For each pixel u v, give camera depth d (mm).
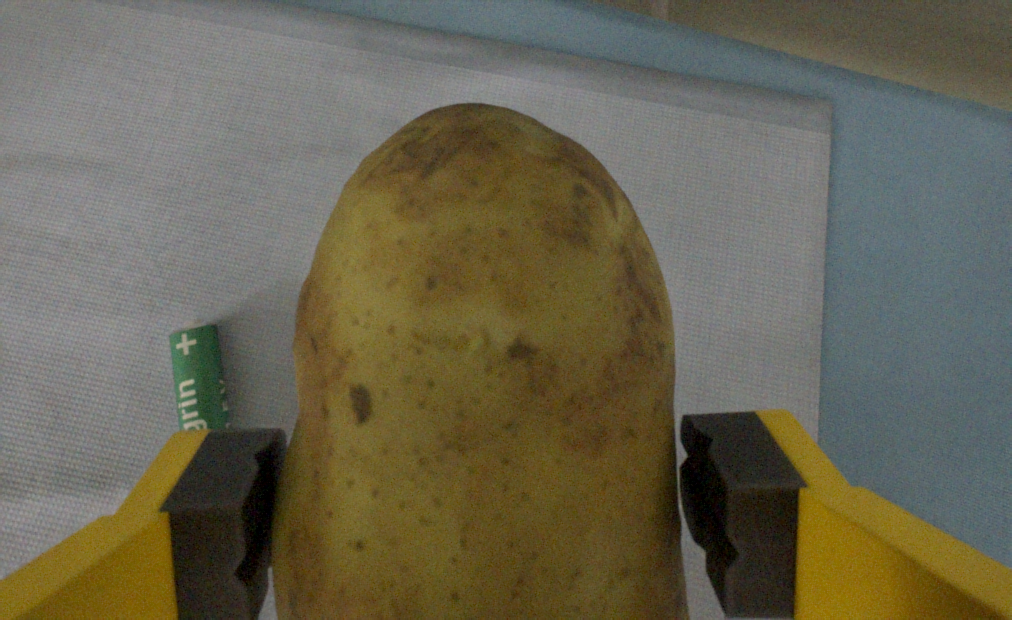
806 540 76
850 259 163
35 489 151
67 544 70
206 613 77
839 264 162
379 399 74
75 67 184
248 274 165
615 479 76
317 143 175
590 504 74
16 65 185
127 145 177
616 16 187
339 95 180
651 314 86
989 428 150
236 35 186
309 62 183
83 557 68
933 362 155
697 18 287
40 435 155
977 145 171
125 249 168
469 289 77
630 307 83
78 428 155
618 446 77
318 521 74
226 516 75
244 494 77
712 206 167
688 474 92
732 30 287
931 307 158
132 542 71
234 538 76
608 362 78
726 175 170
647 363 82
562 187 85
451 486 70
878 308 159
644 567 80
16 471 152
